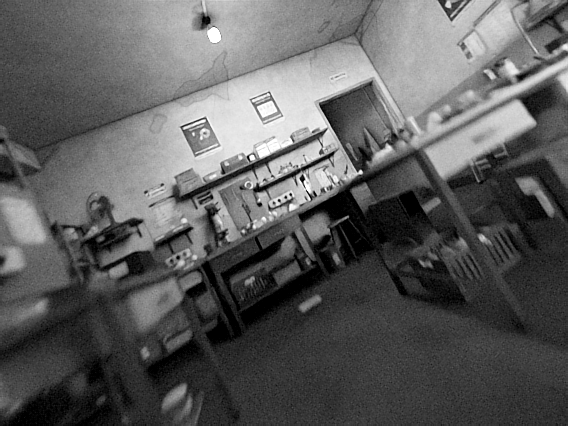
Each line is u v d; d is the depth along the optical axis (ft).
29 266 3.561
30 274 3.513
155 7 6.794
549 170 3.372
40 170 9.165
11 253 3.221
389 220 7.744
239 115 10.900
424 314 3.894
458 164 2.950
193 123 10.477
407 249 7.103
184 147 10.227
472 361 2.693
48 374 2.187
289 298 8.609
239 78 11.232
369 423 2.633
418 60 10.381
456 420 2.224
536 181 4.209
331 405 3.133
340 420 2.855
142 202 9.558
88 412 7.052
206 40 8.603
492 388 2.323
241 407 4.079
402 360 3.228
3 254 3.000
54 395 3.291
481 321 3.159
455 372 2.675
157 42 7.760
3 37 5.737
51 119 8.380
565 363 2.202
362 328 4.434
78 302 1.947
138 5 6.539
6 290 3.076
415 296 4.525
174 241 9.493
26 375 2.160
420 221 6.656
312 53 12.150
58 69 7.006
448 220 7.651
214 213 8.825
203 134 10.460
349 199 4.976
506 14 7.350
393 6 10.295
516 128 3.210
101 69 7.647
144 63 8.208
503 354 2.585
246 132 10.808
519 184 4.881
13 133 8.143
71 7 5.863
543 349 2.419
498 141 3.119
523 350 2.514
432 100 10.625
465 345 2.938
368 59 12.660
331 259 8.666
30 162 8.752
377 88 12.470
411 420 2.432
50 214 8.138
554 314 2.716
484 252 2.793
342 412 2.946
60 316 1.911
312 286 8.537
